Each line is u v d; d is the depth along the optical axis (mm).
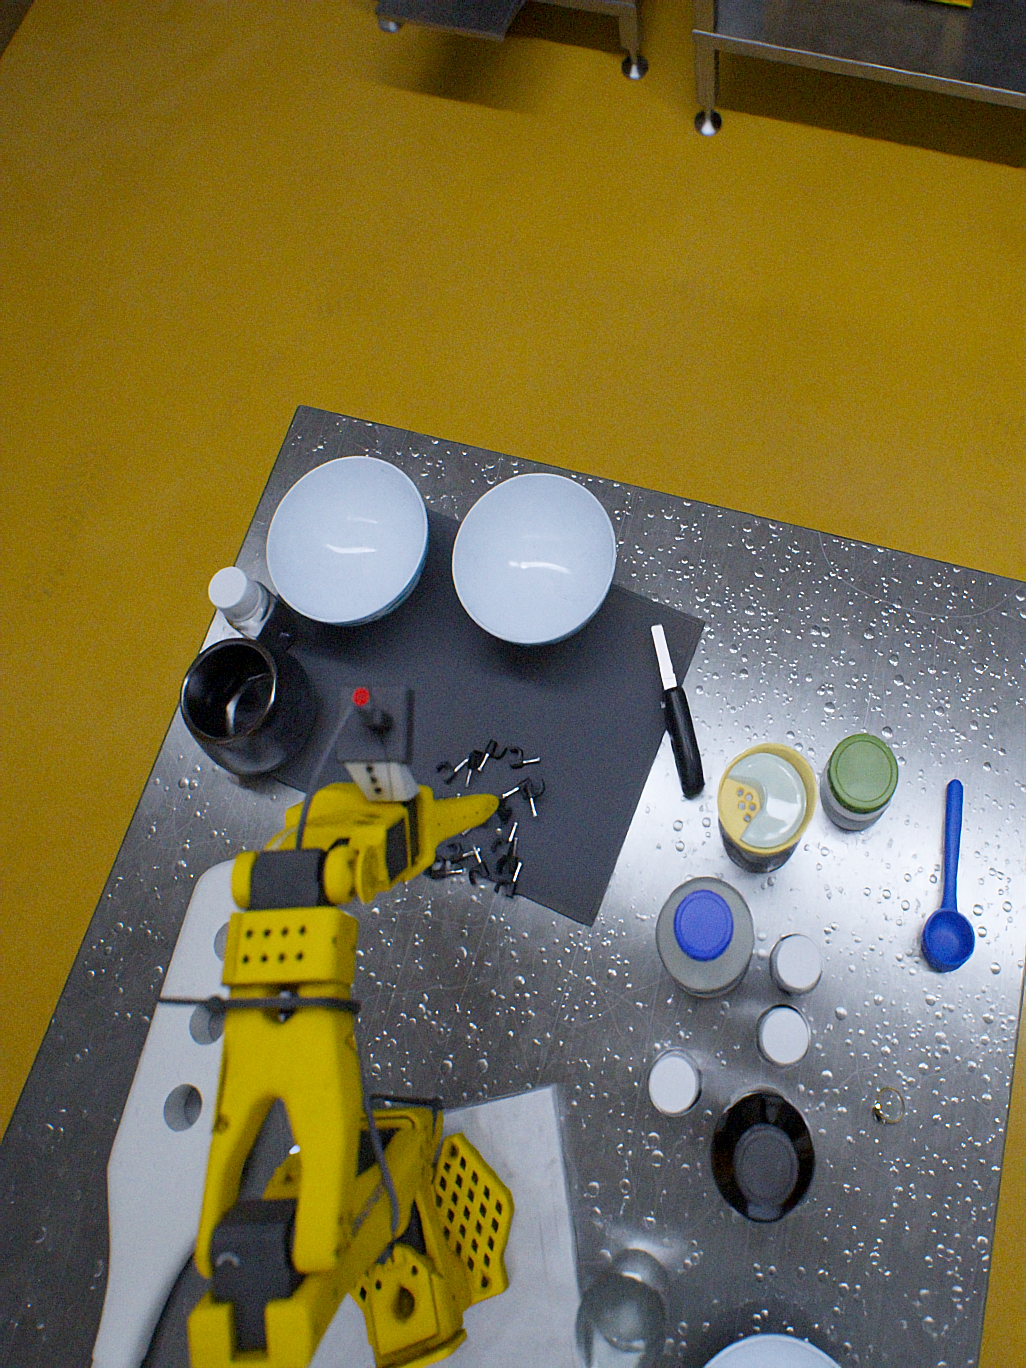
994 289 1902
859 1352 605
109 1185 623
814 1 1854
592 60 2113
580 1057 662
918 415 1818
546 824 708
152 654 1707
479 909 694
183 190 2030
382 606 697
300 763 727
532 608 748
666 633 752
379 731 496
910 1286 615
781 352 1868
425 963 684
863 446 1800
